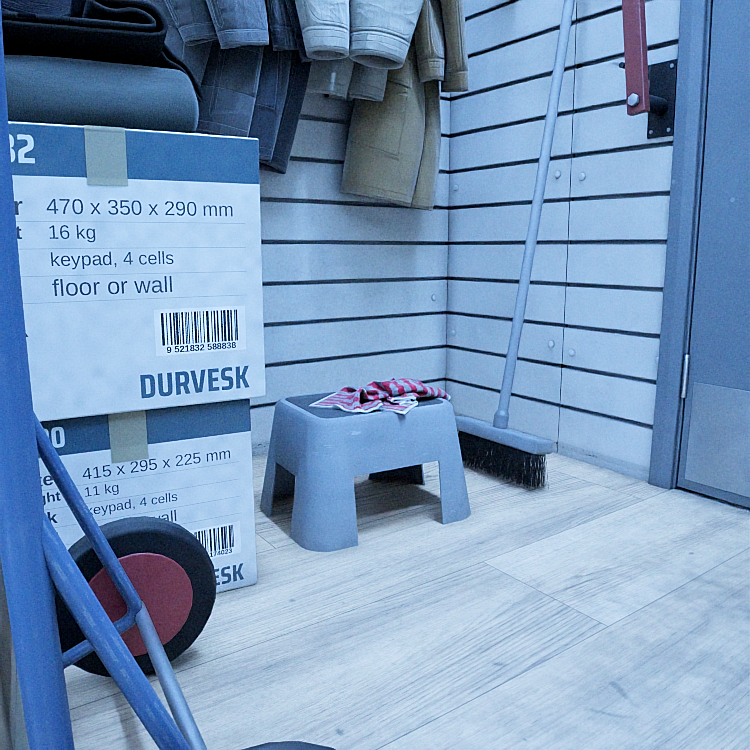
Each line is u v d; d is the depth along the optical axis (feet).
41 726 1.177
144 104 2.840
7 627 1.437
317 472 3.689
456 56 5.050
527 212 5.445
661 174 4.445
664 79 4.325
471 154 5.892
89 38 2.898
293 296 5.404
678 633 2.857
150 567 2.477
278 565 3.522
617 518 4.129
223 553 3.200
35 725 1.174
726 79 4.015
